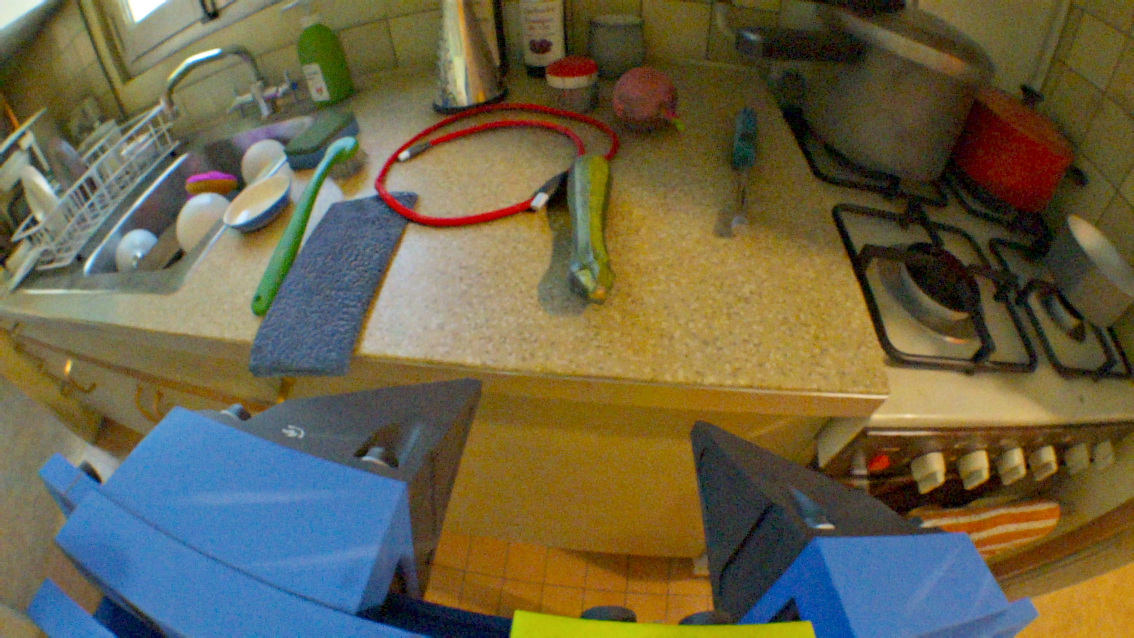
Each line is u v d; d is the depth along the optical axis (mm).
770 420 367
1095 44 272
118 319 314
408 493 54
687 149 442
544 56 545
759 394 275
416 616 51
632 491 545
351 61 631
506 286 321
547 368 279
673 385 277
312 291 310
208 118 686
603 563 1012
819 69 433
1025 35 383
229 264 353
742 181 373
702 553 882
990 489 409
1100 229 357
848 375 273
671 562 1011
